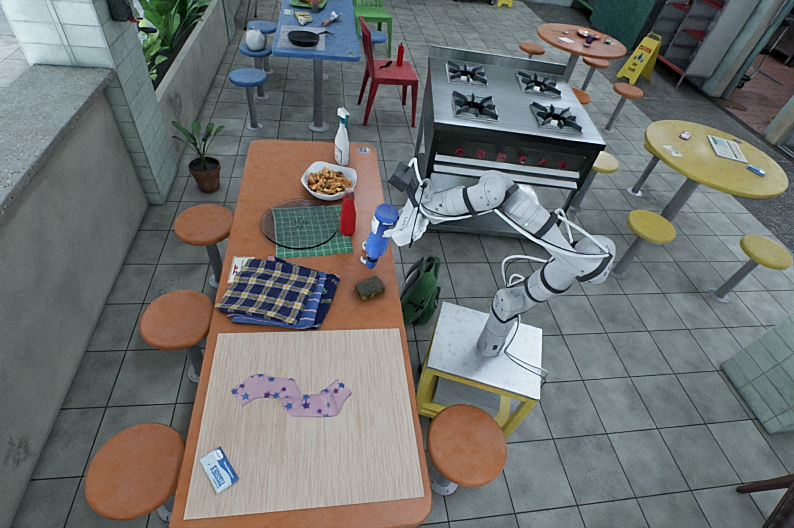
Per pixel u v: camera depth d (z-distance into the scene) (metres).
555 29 4.175
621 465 1.956
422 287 2.110
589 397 2.189
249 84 3.195
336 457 1.107
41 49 2.022
